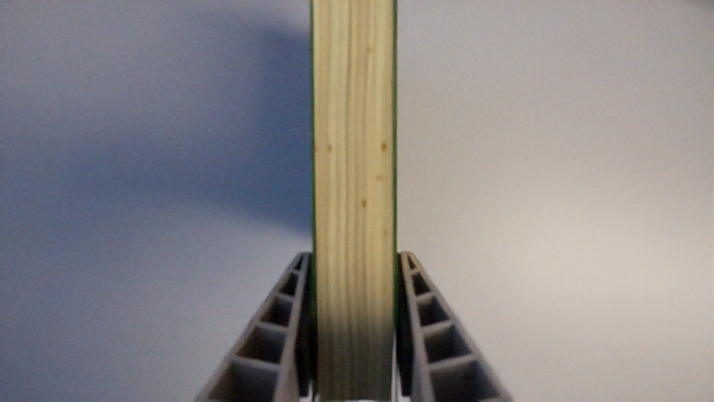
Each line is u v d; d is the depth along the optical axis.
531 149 0.241
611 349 0.243
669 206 0.236
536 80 0.239
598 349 0.243
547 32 0.237
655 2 0.232
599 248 0.241
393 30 0.088
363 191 0.090
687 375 0.240
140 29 0.257
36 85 0.264
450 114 0.244
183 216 0.260
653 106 0.234
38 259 0.269
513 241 0.244
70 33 0.260
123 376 0.269
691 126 0.233
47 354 0.272
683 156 0.234
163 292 0.264
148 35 0.256
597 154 0.238
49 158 0.265
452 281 0.248
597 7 0.234
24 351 0.273
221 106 0.255
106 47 0.259
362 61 0.088
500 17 0.239
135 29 0.257
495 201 0.244
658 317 0.240
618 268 0.240
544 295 0.244
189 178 0.259
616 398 0.244
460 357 0.079
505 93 0.241
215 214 0.258
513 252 0.245
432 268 0.249
